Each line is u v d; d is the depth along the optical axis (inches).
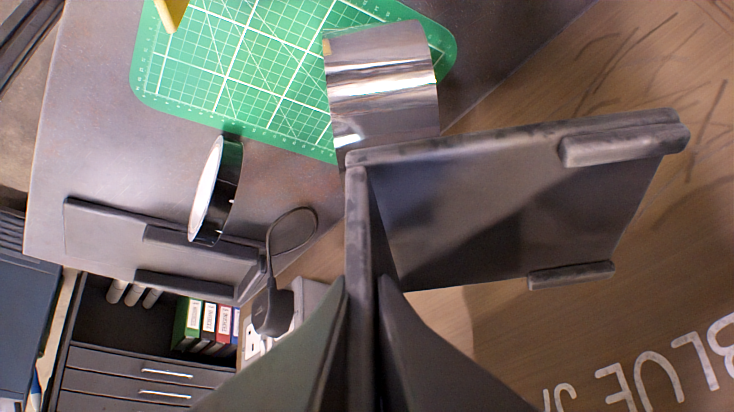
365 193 3.95
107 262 20.30
